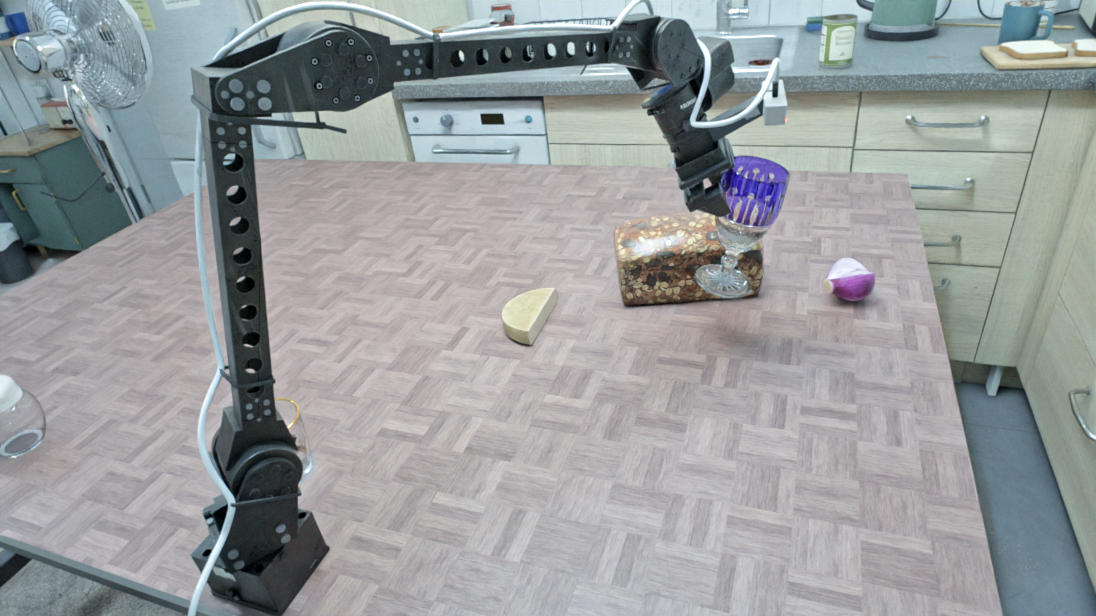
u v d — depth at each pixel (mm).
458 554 733
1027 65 1387
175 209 1775
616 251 1099
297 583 709
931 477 750
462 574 711
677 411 890
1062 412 1452
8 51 3239
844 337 985
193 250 1527
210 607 710
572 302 1153
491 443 877
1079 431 1359
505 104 1861
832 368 929
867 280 1018
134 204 3488
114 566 769
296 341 1144
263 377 625
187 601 724
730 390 914
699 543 711
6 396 924
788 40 1842
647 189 1534
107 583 819
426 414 942
